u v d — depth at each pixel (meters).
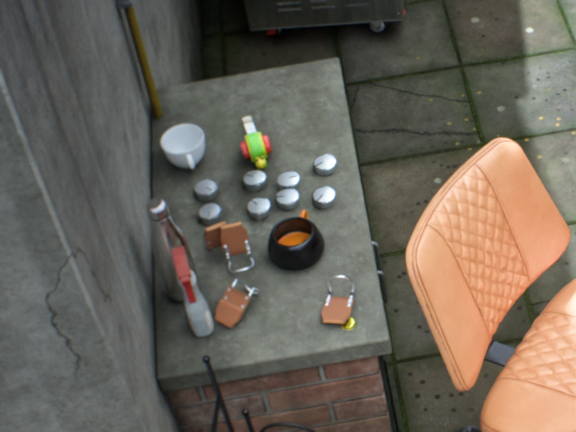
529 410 2.731
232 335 2.529
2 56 1.667
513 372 2.854
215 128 2.947
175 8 3.843
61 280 1.953
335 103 2.993
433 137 4.166
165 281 2.545
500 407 2.761
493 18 4.582
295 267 2.623
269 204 2.745
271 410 2.637
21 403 2.145
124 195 2.477
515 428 2.685
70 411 2.188
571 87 4.316
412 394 3.478
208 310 2.500
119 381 2.156
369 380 2.623
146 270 2.589
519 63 4.408
